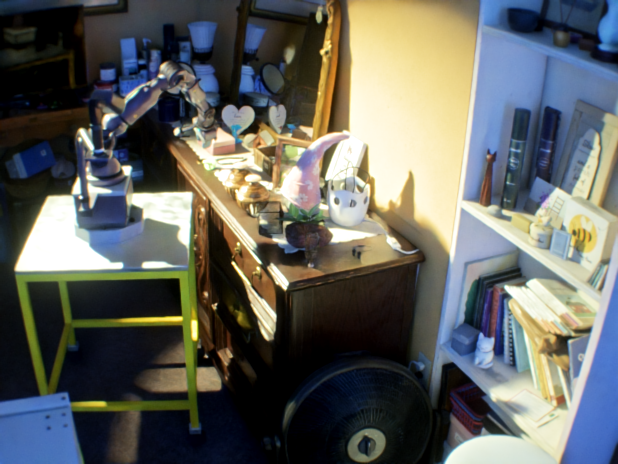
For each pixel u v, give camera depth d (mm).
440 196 2099
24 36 3234
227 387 2764
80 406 2335
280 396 2279
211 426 2583
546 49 1584
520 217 1853
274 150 2787
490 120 1926
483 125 1922
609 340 1619
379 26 2224
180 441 2501
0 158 3729
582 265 1697
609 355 1651
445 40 1931
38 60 3323
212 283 2688
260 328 2265
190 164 2745
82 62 3438
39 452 1266
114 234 2224
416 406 2133
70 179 3631
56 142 3845
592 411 1738
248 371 2603
